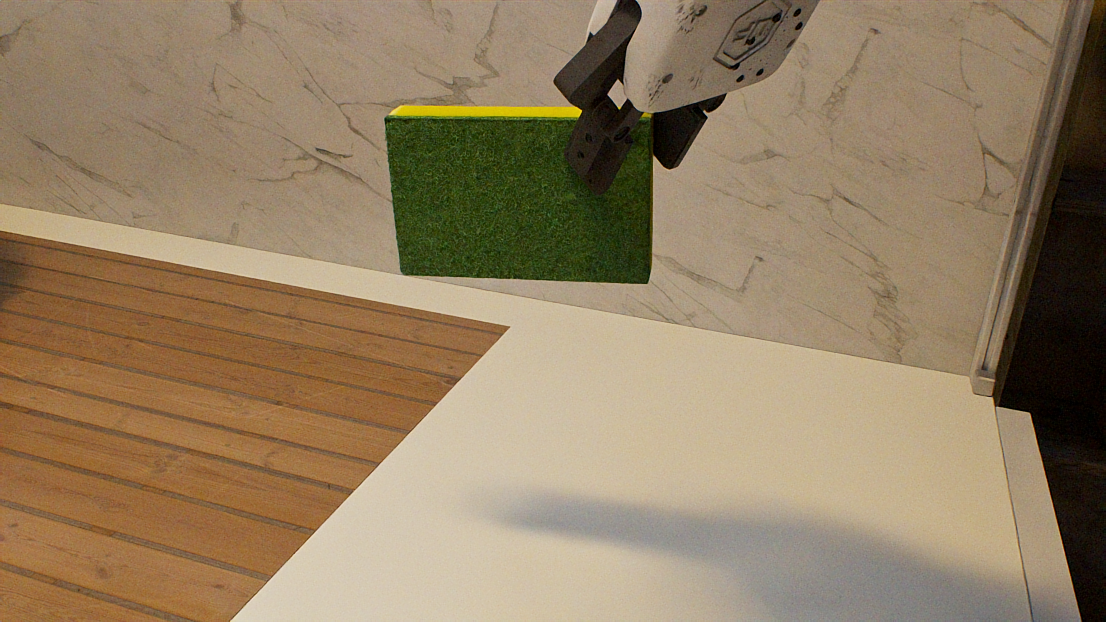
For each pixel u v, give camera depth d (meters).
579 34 0.929
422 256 0.542
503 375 0.882
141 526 0.650
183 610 0.579
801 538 0.678
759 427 0.818
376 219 1.079
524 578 0.623
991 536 0.692
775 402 0.861
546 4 0.928
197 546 0.634
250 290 1.029
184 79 1.091
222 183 1.128
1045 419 1.631
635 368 0.909
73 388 0.817
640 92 0.411
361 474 0.721
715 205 0.948
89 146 1.170
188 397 0.813
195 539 0.641
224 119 1.094
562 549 0.653
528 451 0.764
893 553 0.668
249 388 0.833
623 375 0.894
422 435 0.778
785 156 0.909
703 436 0.800
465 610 0.593
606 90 0.459
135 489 0.689
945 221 0.884
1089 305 1.654
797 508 0.711
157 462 0.722
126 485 0.693
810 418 0.837
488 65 0.970
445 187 0.522
